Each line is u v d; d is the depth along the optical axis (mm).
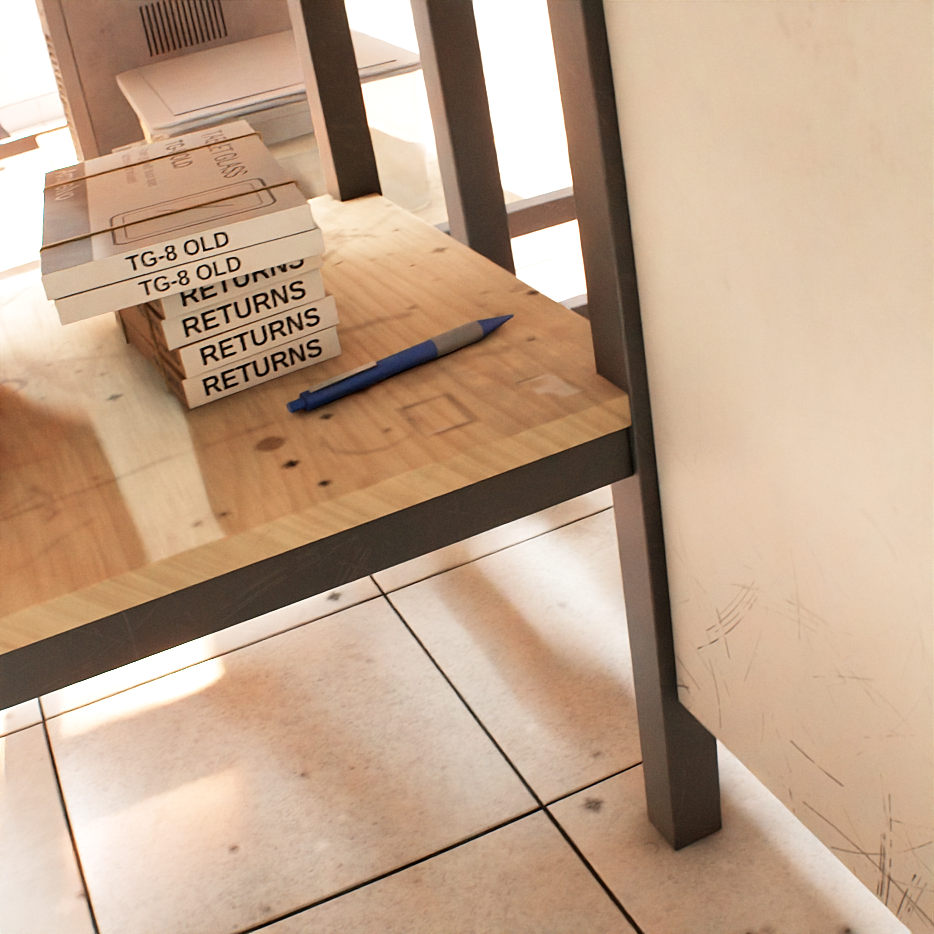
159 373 741
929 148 377
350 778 882
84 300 626
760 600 584
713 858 762
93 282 625
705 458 590
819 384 481
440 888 779
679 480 623
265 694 982
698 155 505
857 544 492
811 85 421
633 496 656
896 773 516
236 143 787
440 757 887
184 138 828
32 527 602
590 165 575
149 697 1001
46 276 616
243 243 639
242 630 1064
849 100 405
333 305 708
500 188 1041
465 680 958
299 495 587
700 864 759
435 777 870
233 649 1043
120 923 789
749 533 573
